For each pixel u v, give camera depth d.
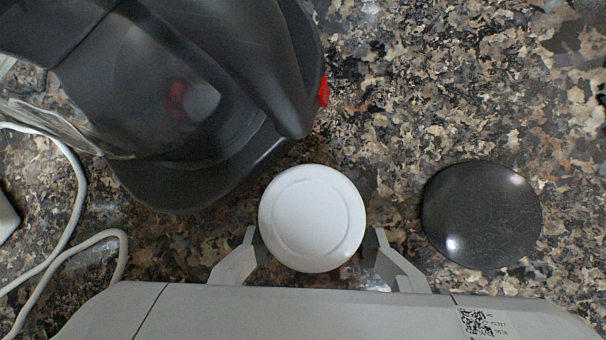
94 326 0.093
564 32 0.166
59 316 0.224
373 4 0.189
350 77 0.189
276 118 0.080
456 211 0.164
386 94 0.184
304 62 0.159
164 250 0.209
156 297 0.102
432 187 0.169
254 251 0.138
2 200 0.230
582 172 0.159
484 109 0.172
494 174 0.162
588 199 0.158
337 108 0.190
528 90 0.167
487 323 0.086
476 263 0.161
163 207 0.171
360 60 0.189
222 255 0.199
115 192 0.221
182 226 0.207
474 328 0.084
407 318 0.089
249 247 0.133
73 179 0.230
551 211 0.161
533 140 0.165
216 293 0.102
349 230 0.119
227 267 0.121
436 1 0.181
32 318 0.229
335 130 0.189
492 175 0.162
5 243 0.240
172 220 0.209
